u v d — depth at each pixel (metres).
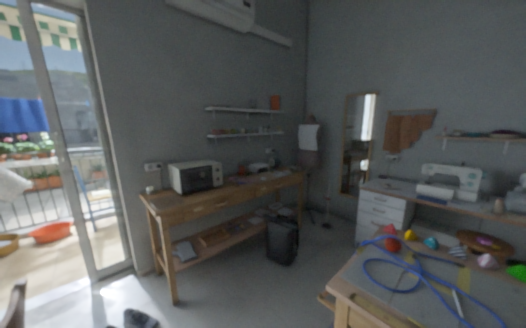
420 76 1.983
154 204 1.432
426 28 1.892
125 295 1.593
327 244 2.253
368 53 2.291
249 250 2.151
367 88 2.360
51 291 1.629
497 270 0.715
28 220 2.781
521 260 1.691
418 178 2.134
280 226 1.875
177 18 1.660
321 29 2.660
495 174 1.720
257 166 2.274
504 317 0.539
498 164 1.698
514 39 1.532
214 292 1.618
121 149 1.537
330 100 2.731
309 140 2.571
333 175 2.888
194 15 1.748
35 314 1.436
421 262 0.752
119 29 1.416
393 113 2.142
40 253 2.113
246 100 2.280
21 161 2.246
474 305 0.574
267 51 2.379
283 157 2.899
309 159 2.628
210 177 1.730
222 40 1.964
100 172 4.799
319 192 3.120
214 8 1.711
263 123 2.520
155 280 1.744
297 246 2.017
